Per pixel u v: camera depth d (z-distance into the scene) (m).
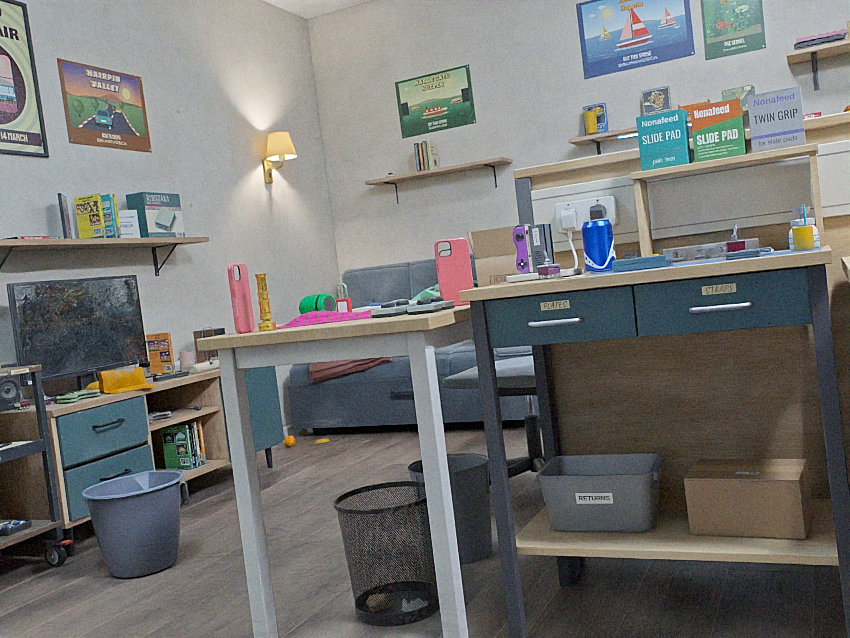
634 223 2.078
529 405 3.102
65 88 3.708
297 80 5.405
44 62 3.624
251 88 4.947
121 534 2.640
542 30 4.951
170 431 3.663
